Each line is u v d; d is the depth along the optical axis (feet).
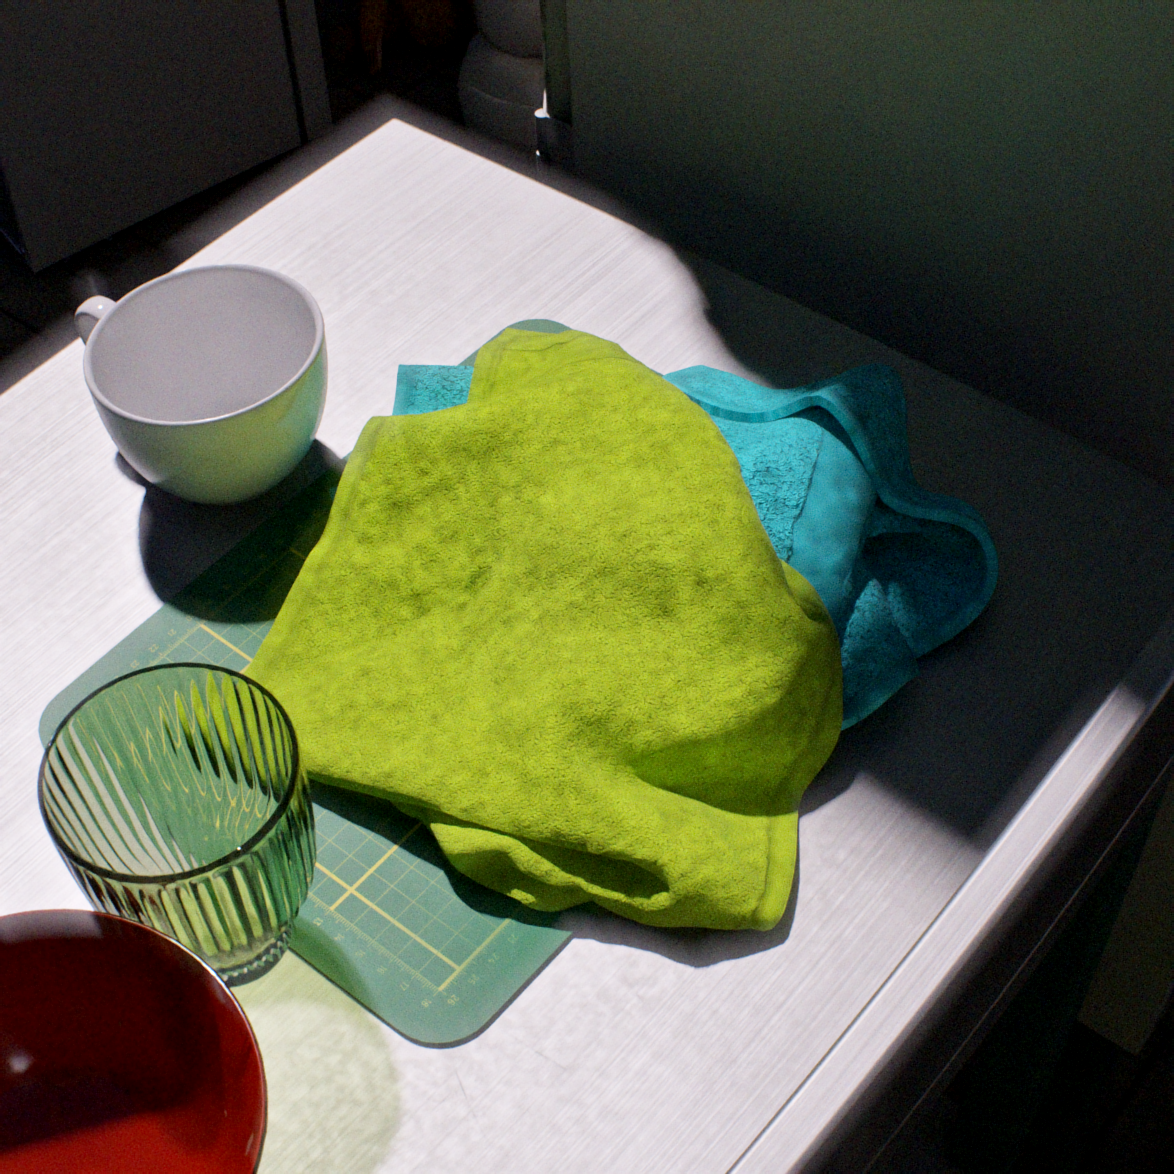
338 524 2.306
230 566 2.369
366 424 2.340
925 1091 1.832
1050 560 2.321
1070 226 2.537
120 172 7.224
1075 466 2.430
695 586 2.082
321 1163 1.824
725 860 1.972
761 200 2.936
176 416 2.512
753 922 1.959
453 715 2.094
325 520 2.415
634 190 3.130
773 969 1.954
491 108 7.470
